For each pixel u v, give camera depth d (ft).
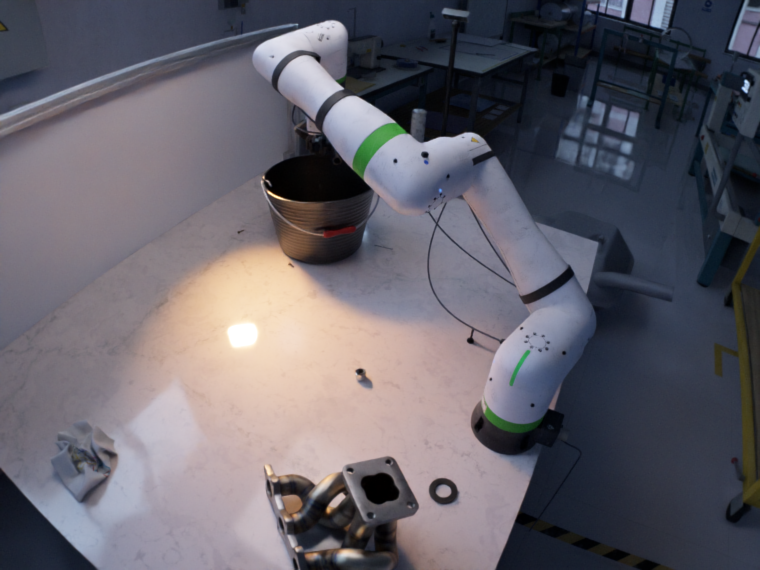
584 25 27.650
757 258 9.999
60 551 4.156
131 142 4.212
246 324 4.001
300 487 2.690
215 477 2.859
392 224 5.388
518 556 4.662
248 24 7.989
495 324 4.172
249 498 2.769
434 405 3.448
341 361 3.742
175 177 4.923
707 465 5.490
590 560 4.569
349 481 2.333
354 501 2.253
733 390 6.582
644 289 6.421
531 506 5.166
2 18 3.996
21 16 4.146
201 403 3.318
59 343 3.626
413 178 2.755
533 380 2.716
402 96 14.406
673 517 4.915
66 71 5.337
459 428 3.294
